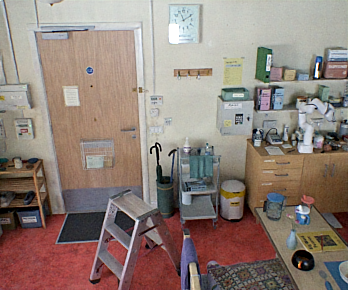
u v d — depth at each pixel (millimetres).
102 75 3326
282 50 3371
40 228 3619
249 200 3707
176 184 3860
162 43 3254
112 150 3525
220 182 3896
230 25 3240
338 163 3361
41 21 3096
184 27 3185
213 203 3980
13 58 3183
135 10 3123
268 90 3322
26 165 3393
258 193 3421
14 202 3543
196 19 3166
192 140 3667
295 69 3455
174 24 3168
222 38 3281
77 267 3064
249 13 3212
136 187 3833
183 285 1881
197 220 3715
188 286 1878
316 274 1691
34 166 3423
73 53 3225
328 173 3396
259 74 3309
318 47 3388
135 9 3120
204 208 3672
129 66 3313
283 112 3626
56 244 3368
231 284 1915
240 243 3344
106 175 3747
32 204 3502
